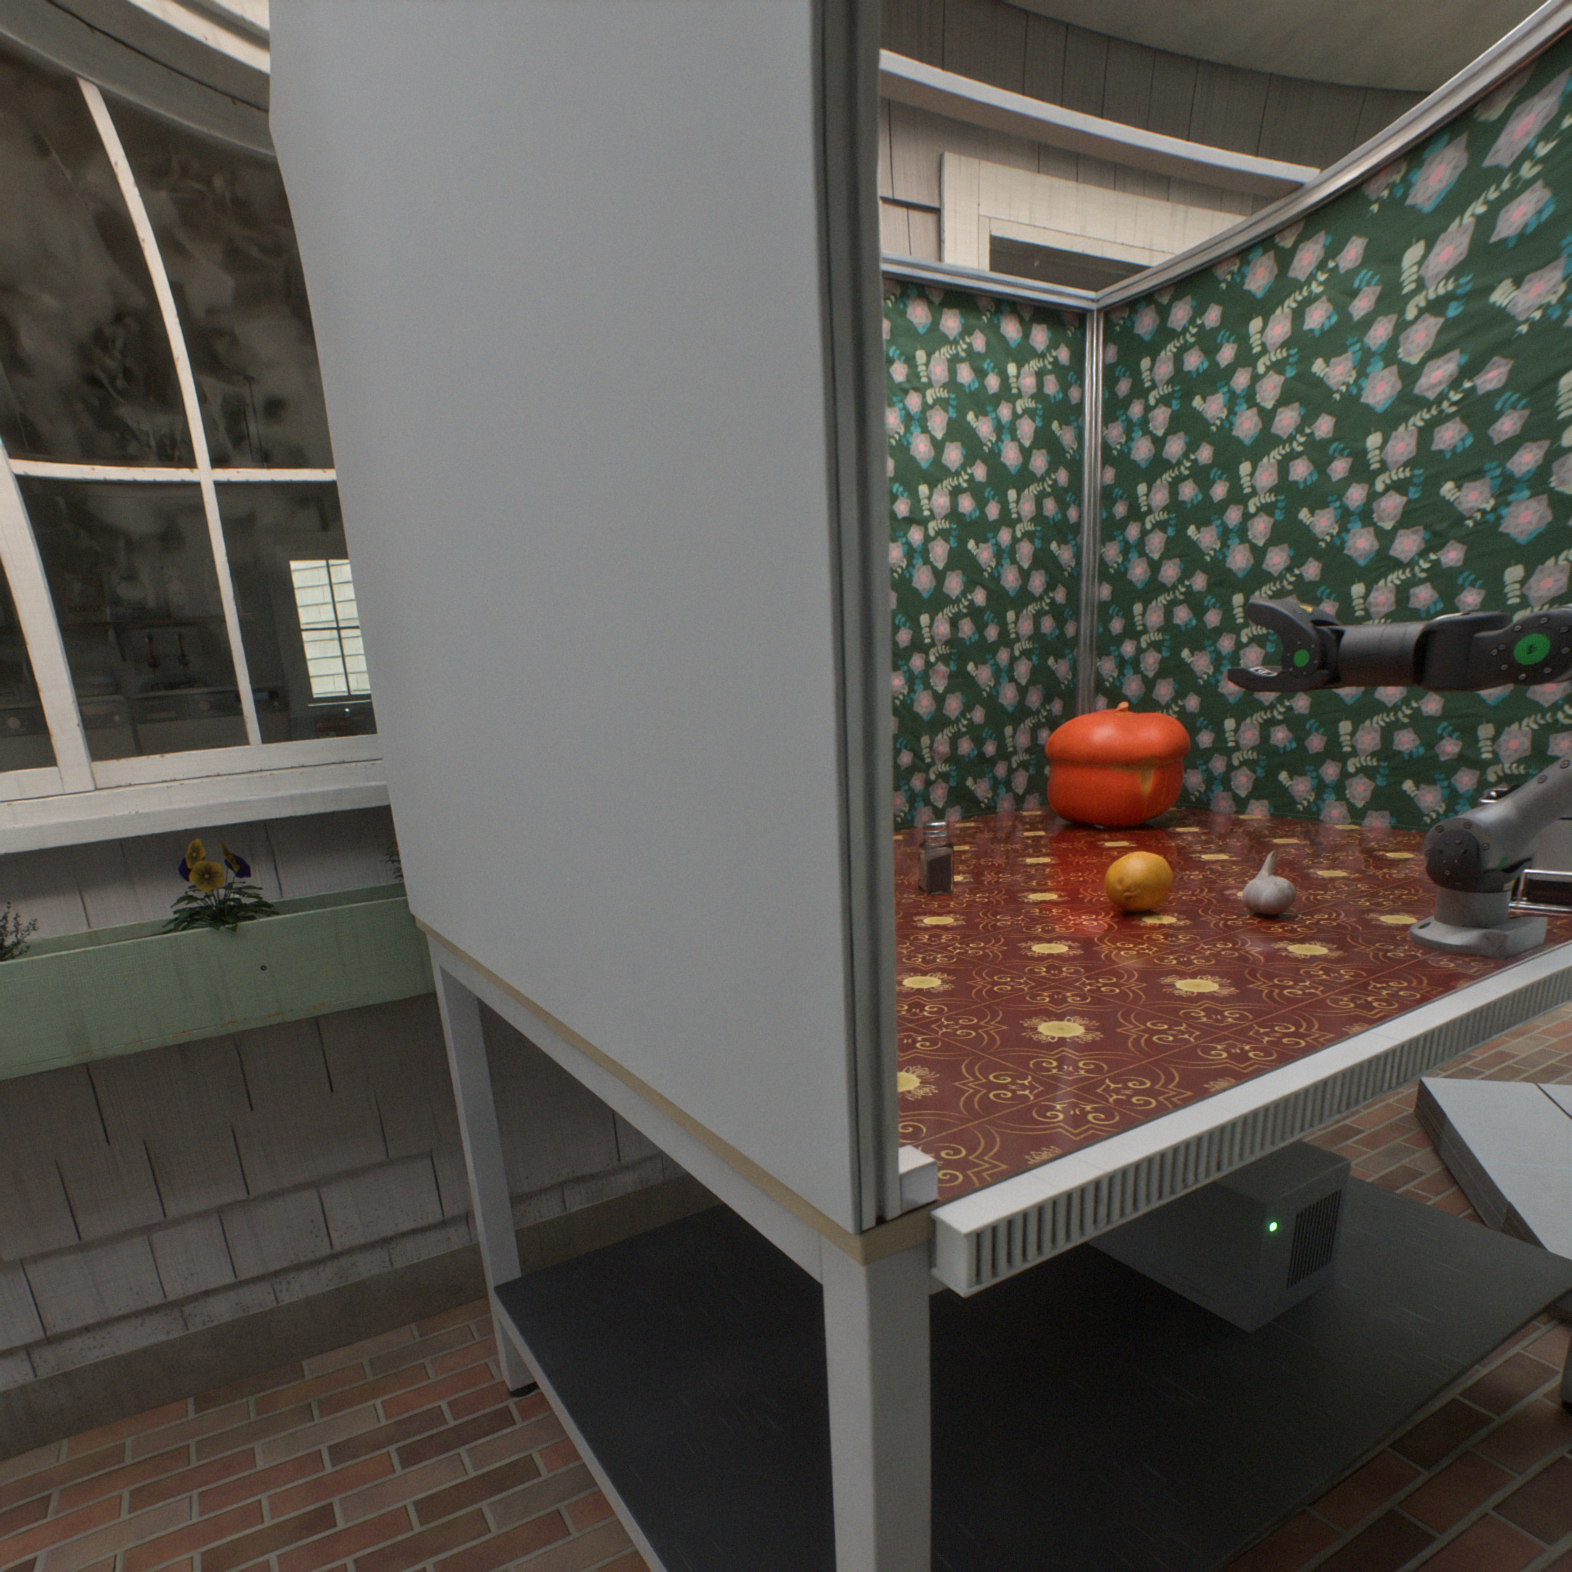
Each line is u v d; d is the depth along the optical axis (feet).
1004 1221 1.906
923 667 6.144
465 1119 5.101
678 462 1.788
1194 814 6.176
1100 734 5.567
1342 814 5.551
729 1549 3.678
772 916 1.845
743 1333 4.885
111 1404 5.616
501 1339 5.534
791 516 1.534
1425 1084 8.026
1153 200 7.072
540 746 2.743
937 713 6.287
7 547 4.564
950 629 6.181
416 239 2.750
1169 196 7.220
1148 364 5.931
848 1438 2.150
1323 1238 4.777
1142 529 6.239
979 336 5.776
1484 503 4.645
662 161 1.622
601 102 1.749
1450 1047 2.755
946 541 6.007
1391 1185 7.217
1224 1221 4.627
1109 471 6.345
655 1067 2.522
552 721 2.620
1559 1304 4.924
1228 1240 4.629
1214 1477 3.829
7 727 14.214
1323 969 3.146
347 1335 6.234
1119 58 6.746
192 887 4.912
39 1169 5.180
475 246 2.391
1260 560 5.626
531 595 2.555
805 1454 4.108
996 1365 4.550
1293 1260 4.671
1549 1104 7.525
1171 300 5.717
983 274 5.577
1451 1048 2.755
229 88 4.679
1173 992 3.030
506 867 3.286
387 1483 5.106
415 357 2.979
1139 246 7.112
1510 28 7.860
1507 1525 4.421
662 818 2.167
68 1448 5.453
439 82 2.357
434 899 4.347
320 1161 5.887
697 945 2.153
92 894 4.998
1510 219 4.505
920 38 6.021
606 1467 4.109
